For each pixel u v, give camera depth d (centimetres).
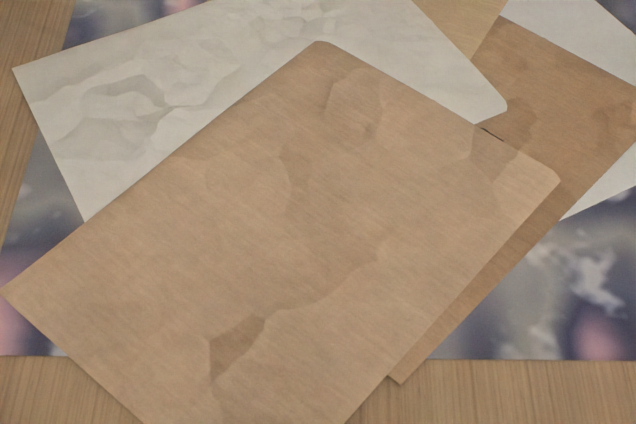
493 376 35.2
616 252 38.9
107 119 43.8
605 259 38.7
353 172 41.1
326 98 44.1
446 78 45.2
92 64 46.4
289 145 42.1
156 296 37.4
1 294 37.4
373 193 40.4
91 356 35.6
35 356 35.8
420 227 39.3
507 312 37.0
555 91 44.9
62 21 49.0
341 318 36.5
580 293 37.6
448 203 40.2
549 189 40.7
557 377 35.2
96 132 43.3
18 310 37.0
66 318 36.7
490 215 39.7
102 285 37.7
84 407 34.4
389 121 43.1
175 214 39.9
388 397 34.7
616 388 34.9
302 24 48.1
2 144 43.2
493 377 35.2
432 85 44.9
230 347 35.8
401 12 48.4
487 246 38.6
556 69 45.9
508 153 42.1
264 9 49.0
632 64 46.3
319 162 41.5
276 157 41.7
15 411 34.3
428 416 34.2
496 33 47.7
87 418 34.1
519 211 39.8
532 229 39.4
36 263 38.5
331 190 40.5
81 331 36.3
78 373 35.4
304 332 36.2
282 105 43.8
